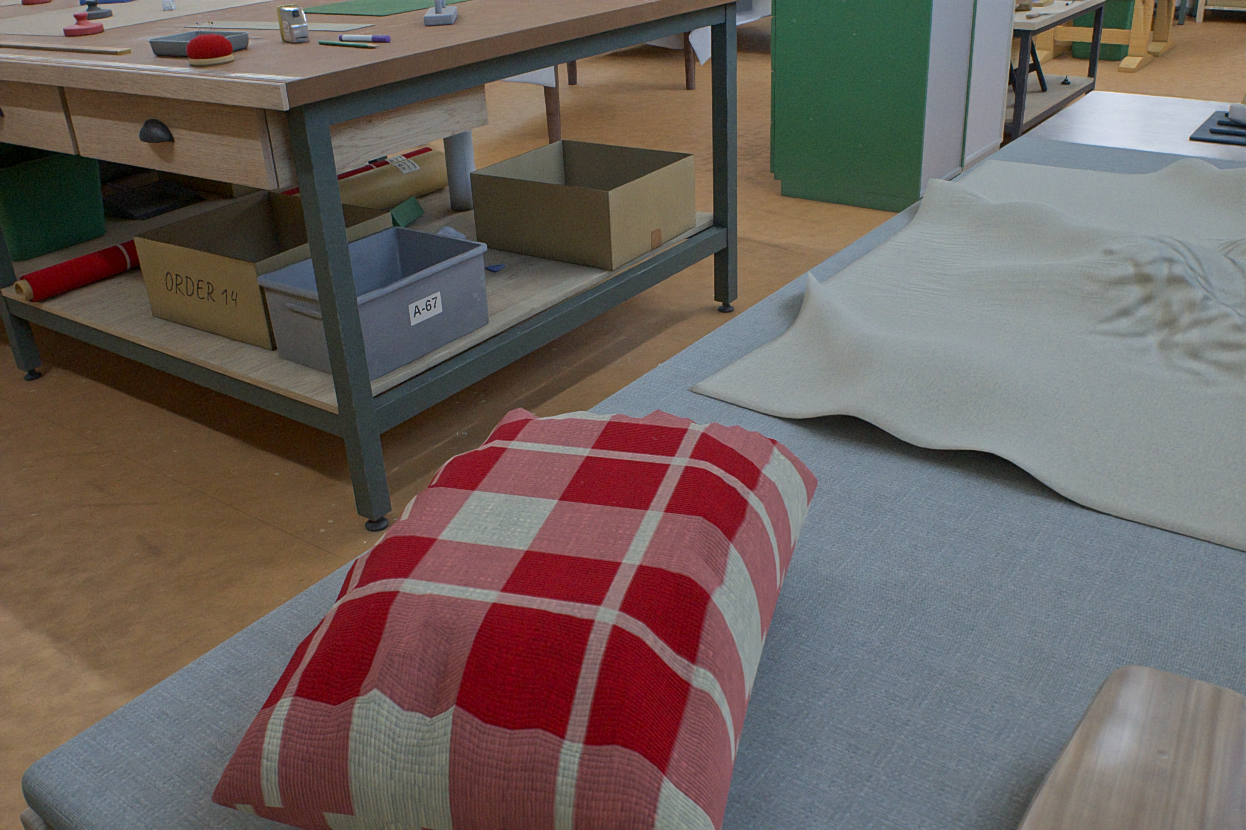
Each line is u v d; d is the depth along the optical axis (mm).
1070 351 659
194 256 2381
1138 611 437
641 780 287
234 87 1755
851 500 524
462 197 3222
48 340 3234
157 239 2544
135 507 2330
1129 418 581
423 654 312
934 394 585
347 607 337
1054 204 928
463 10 2438
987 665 414
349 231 2460
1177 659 410
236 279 2325
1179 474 528
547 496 375
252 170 1893
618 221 2670
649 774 288
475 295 2373
